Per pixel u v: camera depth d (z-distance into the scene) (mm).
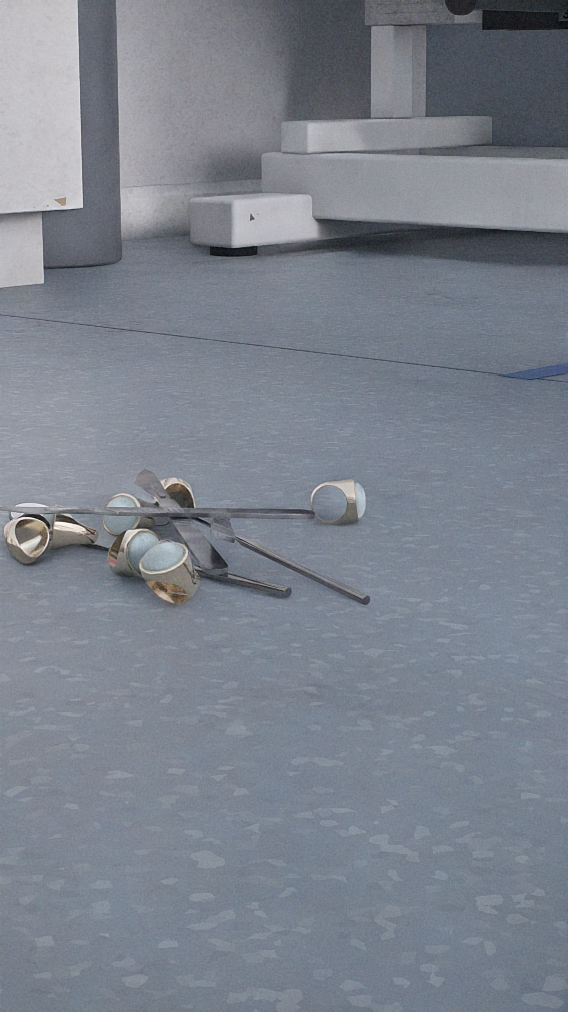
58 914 515
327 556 898
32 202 2001
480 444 1170
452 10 2225
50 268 2271
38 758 633
